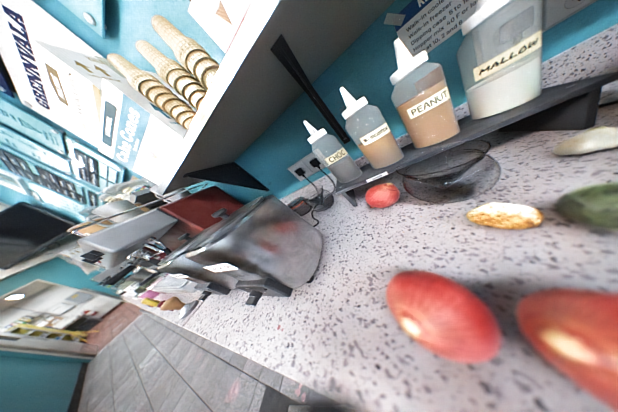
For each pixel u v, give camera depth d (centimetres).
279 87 32.7
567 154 18.6
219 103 25.8
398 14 30.2
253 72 23.9
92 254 36.3
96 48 44.5
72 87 30.4
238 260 19.4
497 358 10.0
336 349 15.4
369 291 18.6
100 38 42.5
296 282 23.3
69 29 42.4
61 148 78.2
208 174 52.4
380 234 25.9
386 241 23.8
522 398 8.5
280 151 57.7
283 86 33.3
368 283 19.5
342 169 36.2
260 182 71.7
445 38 31.3
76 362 251.8
